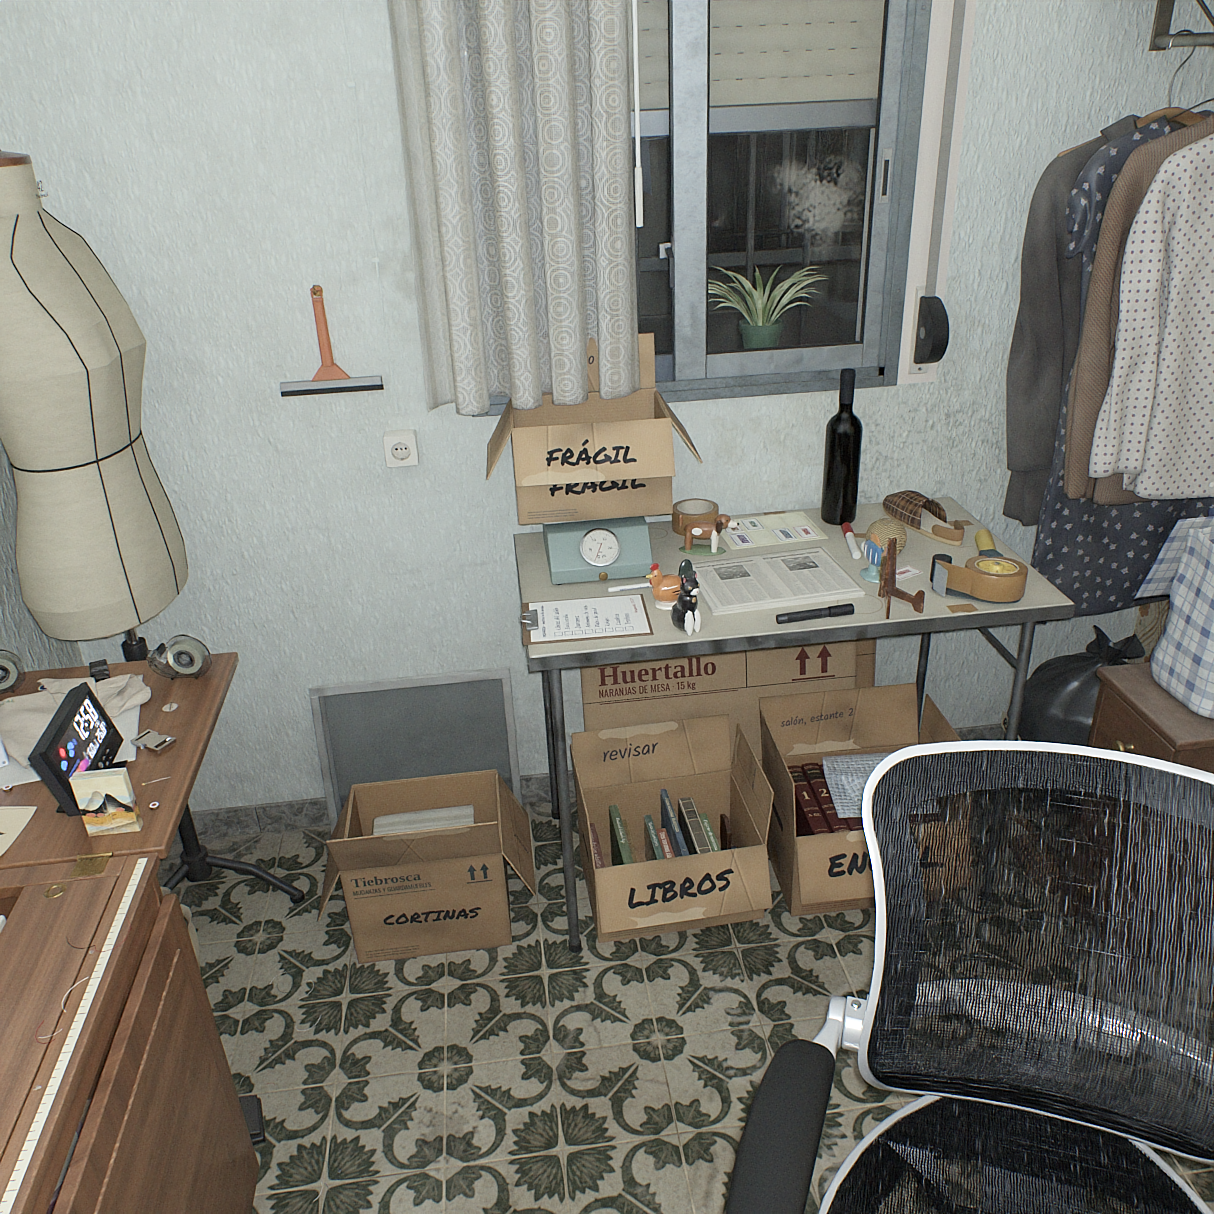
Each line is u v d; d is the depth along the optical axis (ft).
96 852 4.434
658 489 6.617
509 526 7.514
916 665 8.541
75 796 4.429
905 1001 3.954
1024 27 6.448
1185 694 5.940
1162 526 7.198
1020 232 7.026
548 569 6.902
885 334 7.187
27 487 5.777
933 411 7.537
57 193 6.172
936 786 4.060
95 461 5.822
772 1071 3.826
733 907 7.047
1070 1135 4.222
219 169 6.226
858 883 7.086
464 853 6.772
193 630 7.563
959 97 6.584
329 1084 6.288
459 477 7.297
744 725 8.237
